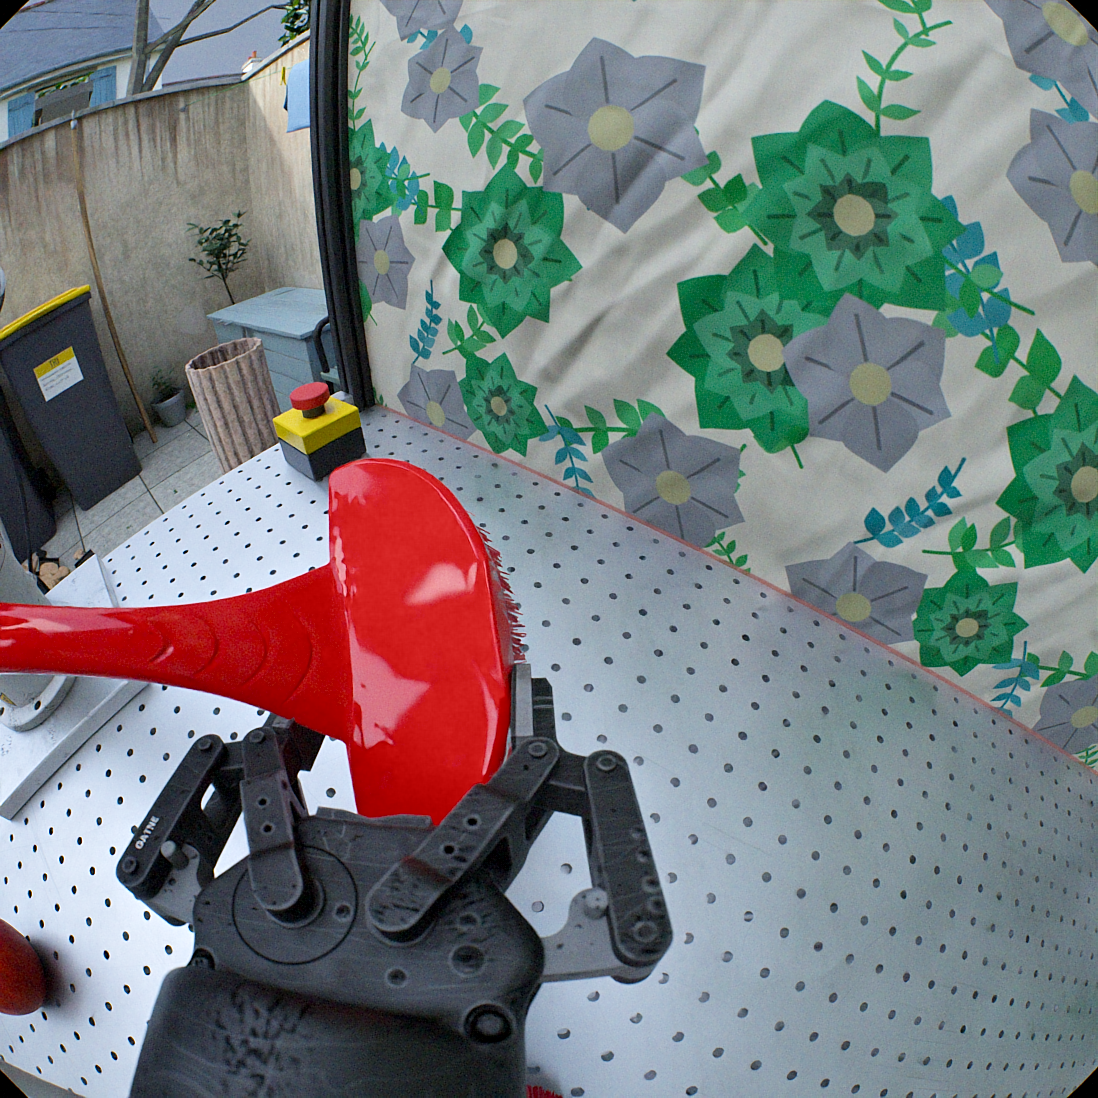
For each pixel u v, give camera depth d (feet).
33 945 0.247
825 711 0.880
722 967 0.507
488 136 0.814
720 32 0.426
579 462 1.291
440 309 1.247
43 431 3.552
